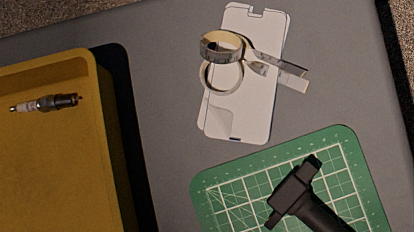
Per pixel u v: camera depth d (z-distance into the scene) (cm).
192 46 61.0
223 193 57.5
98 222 56.8
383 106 59.6
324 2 61.9
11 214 56.8
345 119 59.4
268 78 59.9
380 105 59.6
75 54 53.8
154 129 59.2
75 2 139.6
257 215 57.1
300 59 60.7
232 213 57.1
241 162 58.2
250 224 56.9
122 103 59.8
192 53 60.9
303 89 59.8
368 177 57.8
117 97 59.9
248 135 58.5
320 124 59.3
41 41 61.3
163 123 59.4
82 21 61.8
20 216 56.8
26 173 57.8
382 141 58.9
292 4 61.9
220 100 59.3
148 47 61.0
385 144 58.8
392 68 135.6
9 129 58.8
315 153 58.3
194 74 60.4
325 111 59.5
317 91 60.0
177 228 57.1
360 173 57.9
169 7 61.9
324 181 57.7
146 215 57.4
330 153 58.3
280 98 59.8
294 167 58.0
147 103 59.8
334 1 61.9
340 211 57.1
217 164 58.5
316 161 58.2
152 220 57.3
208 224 56.9
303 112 59.5
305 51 60.8
